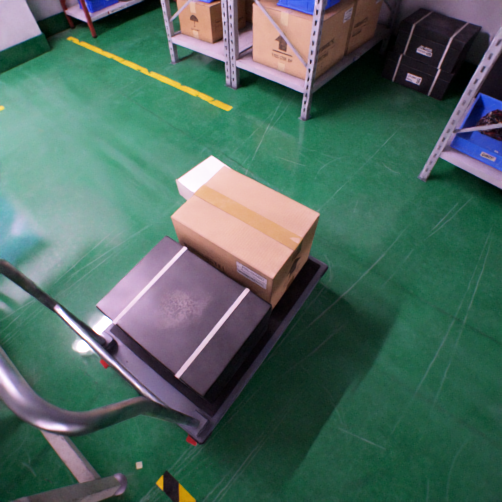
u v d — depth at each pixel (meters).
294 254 0.932
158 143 1.811
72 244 1.437
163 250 0.992
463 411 1.039
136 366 0.990
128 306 0.889
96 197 1.593
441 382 1.097
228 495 0.920
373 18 1.992
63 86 2.193
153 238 1.454
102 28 2.737
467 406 1.048
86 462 0.845
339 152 1.763
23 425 1.020
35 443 0.991
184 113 1.965
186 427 0.863
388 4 2.167
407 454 0.973
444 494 0.910
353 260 1.387
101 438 1.005
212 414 0.911
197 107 1.998
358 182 1.638
